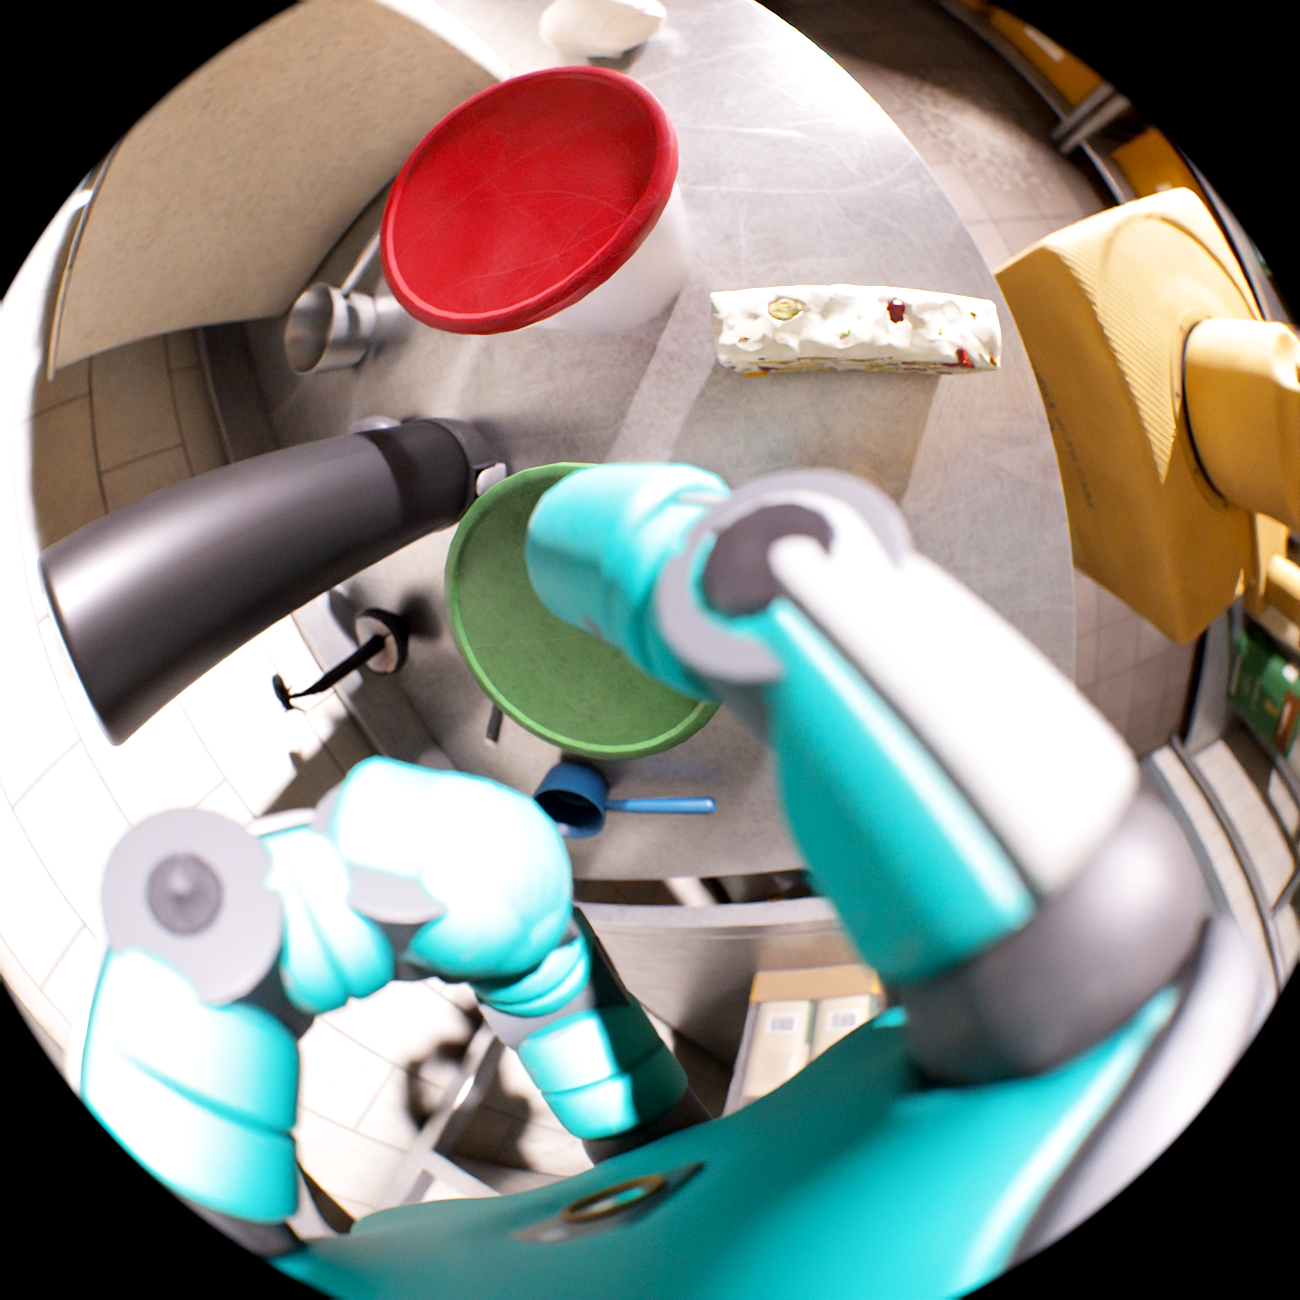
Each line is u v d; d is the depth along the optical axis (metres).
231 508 0.100
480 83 0.110
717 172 0.150
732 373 0.209
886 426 0.197
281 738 0.298
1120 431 0.170
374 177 0.160
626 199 0.098
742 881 0.920
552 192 0.100
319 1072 0.182
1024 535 0.193
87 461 0.133
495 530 0.170
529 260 0.116
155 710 0.080
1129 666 0.861
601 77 0.066
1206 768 0.642
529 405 0.248
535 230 0.109
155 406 0.196
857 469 0.213
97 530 0.054
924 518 0.212
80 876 0.087
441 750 0.435
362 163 0.138
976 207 0.505
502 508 0.165
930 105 0.345
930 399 0.182
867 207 0.138
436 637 0.361
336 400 0.282
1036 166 0.320
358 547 0.164
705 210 0.165
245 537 0.104
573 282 0.116
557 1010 0.054
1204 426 0.098
